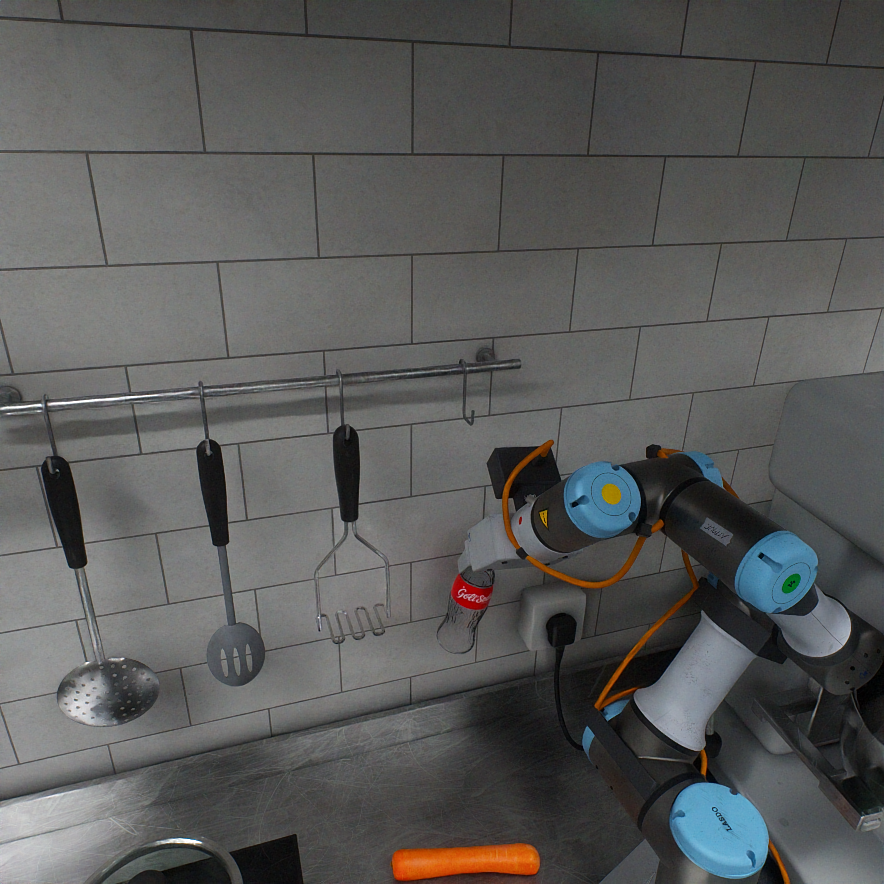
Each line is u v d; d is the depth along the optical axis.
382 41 0.656
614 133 0.765
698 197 0.830
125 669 0.774
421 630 0.975
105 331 0.684
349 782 0.960
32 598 0.774
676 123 0.783
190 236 0.673
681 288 0.876
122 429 0.729
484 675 1.052
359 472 0.763
